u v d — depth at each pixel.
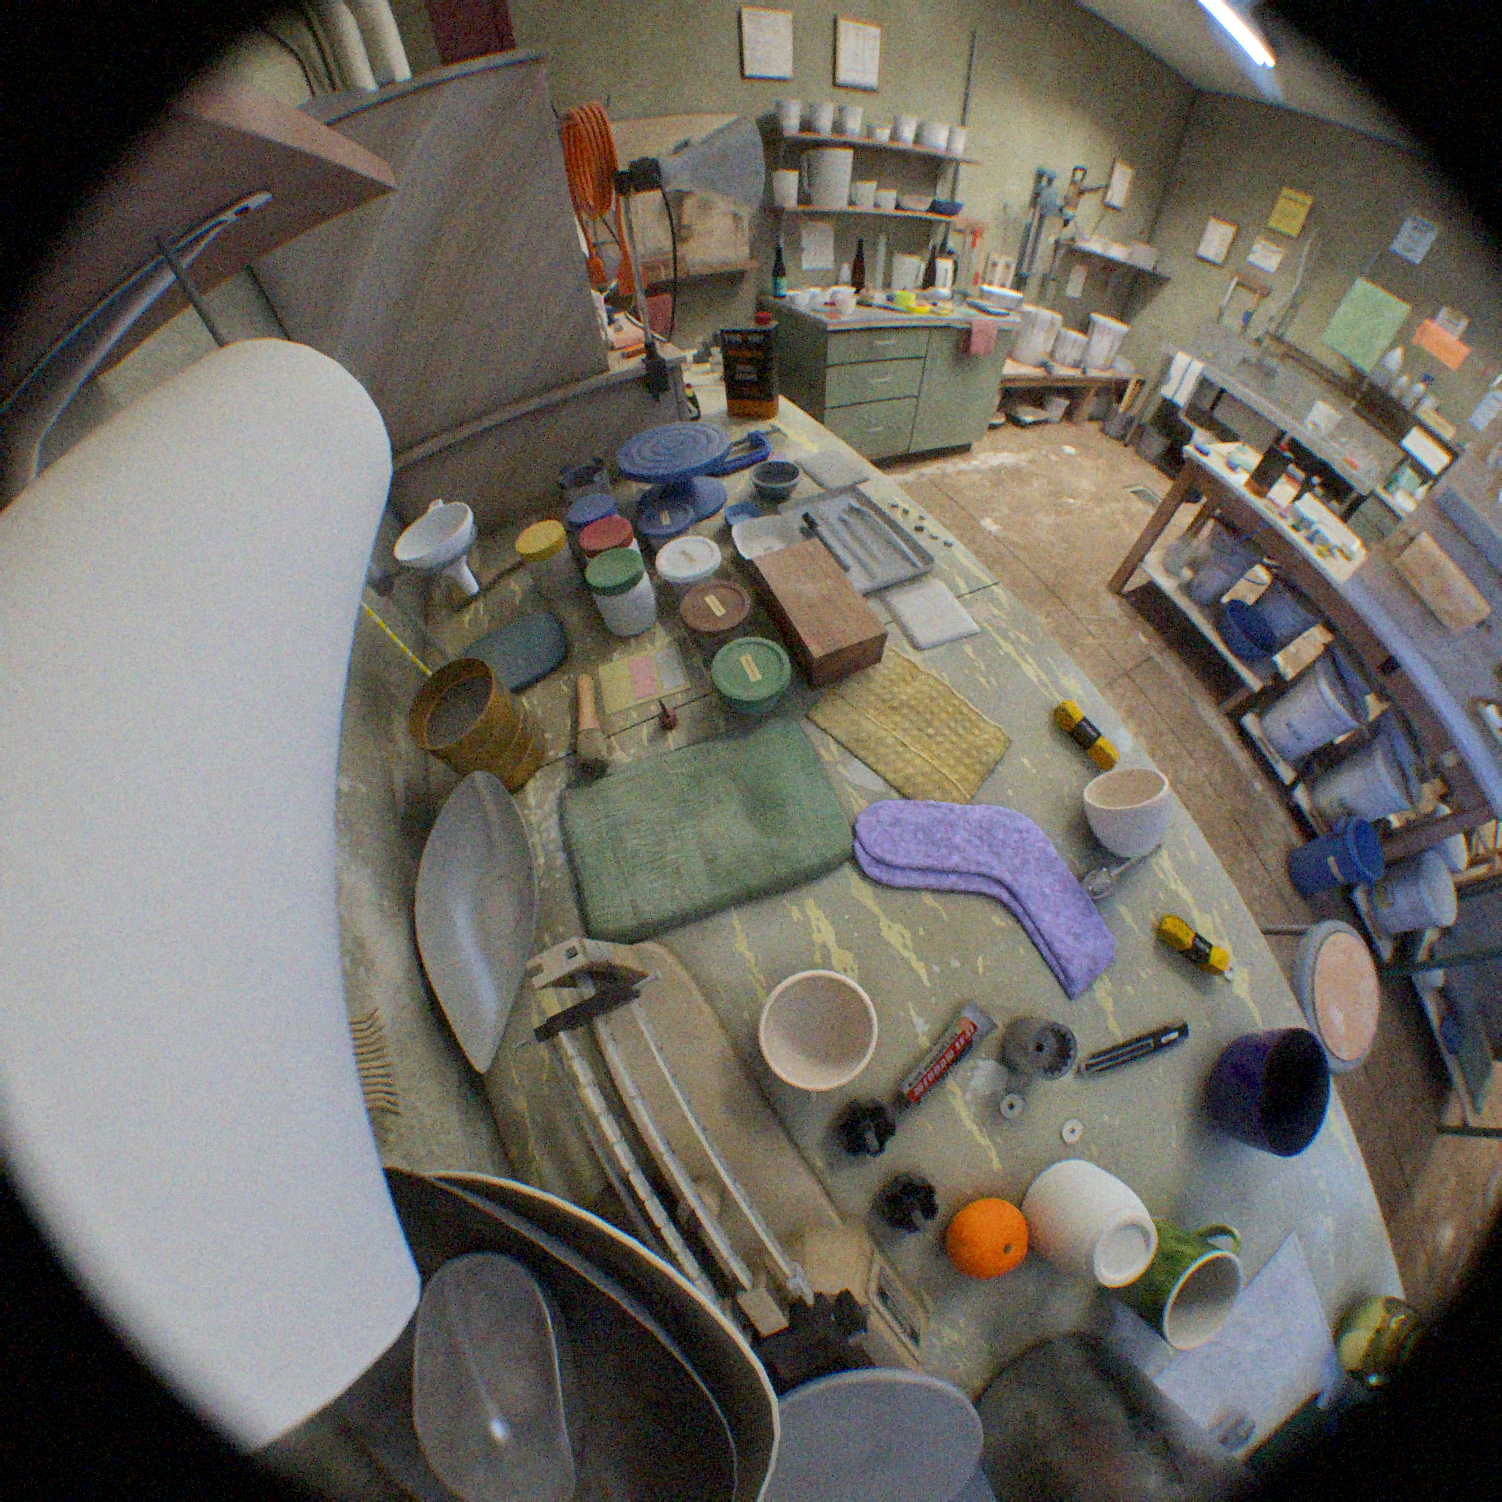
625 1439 0.086
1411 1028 0.775
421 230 0.291
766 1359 0.143
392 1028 0.259
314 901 0.057
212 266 0.077
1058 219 1.645
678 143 1.018
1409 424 0.997
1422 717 0.715
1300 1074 0.233
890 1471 0.086
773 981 0.372
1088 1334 0.186
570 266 0.417
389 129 0.176
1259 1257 0.180
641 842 0.425
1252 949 0.343
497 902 0.392
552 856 0.427
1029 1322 0.204
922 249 1.731
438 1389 0.069
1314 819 1.180
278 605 0.061
